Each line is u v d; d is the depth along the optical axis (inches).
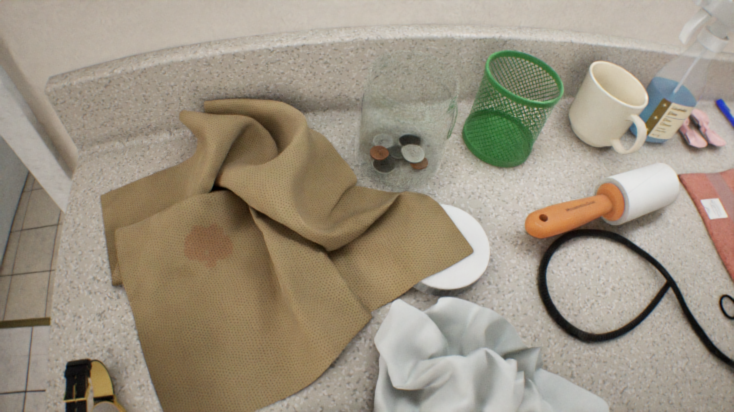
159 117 15.72
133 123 15.55
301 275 12.82
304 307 12.06
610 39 17.35
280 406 11.33
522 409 10.48
